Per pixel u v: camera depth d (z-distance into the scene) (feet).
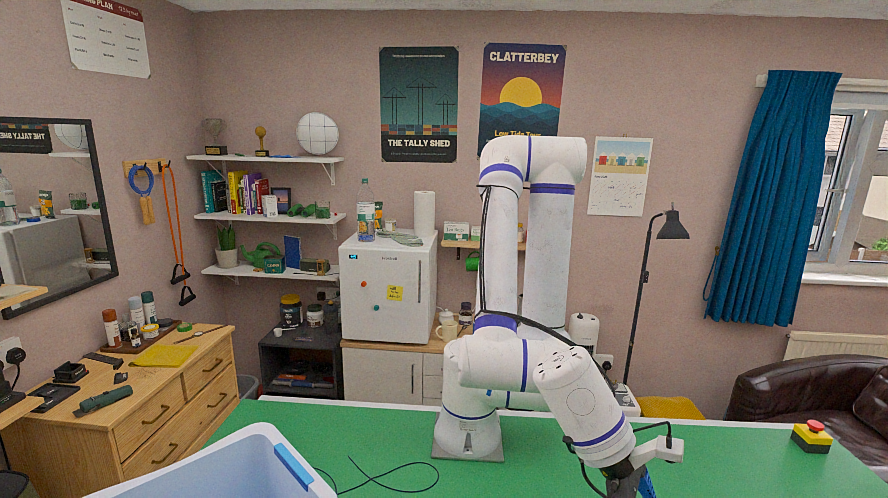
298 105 7.650
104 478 4.505
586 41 6.986
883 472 5.051
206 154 7.507
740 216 7.240
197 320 7.978
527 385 2.544
